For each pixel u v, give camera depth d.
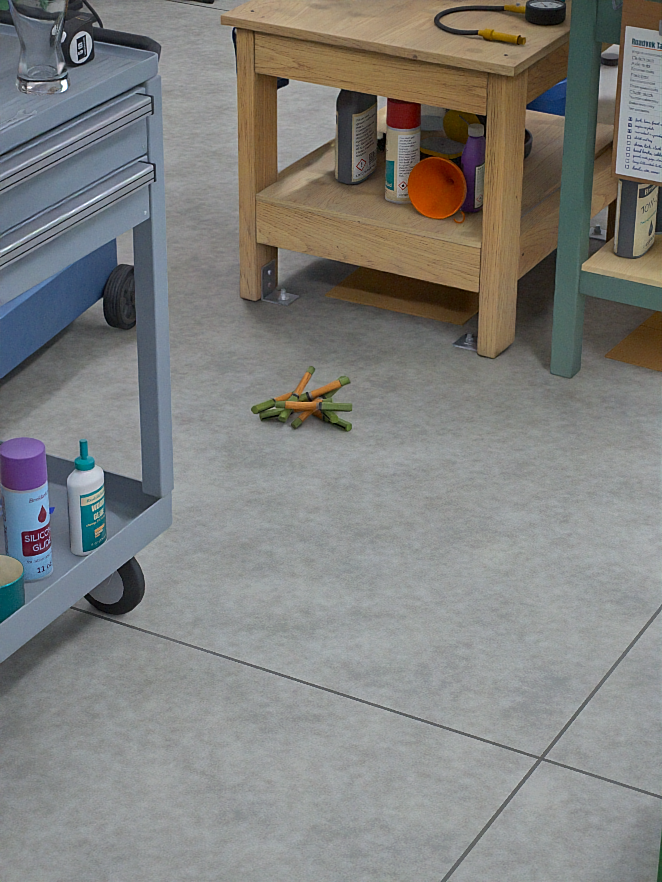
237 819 2.896
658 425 3.896
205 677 3.189
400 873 2.801
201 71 5.608
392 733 3.069
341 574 3.443
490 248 4.026
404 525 3.579
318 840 2.859
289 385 4.028
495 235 4.009
